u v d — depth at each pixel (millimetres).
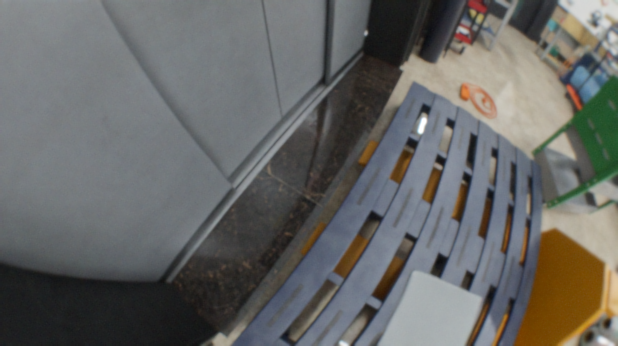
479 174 538
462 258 419
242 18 398
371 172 572
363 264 450
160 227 455
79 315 171
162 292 481
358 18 841
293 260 613
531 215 436
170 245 522
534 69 1261
